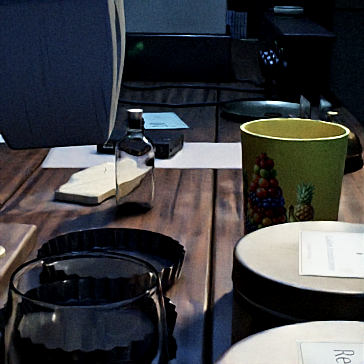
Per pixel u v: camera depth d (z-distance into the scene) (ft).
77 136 1.515
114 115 1.580
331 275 1.382
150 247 2.267
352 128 4.080
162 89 5.273
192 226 2.509
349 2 12.963
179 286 2.037
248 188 1.924
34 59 1.428
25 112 1.478
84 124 1.493
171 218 2.586
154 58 5.610
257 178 1.885
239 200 2.793
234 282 1.475
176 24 5.560
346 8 12.997
